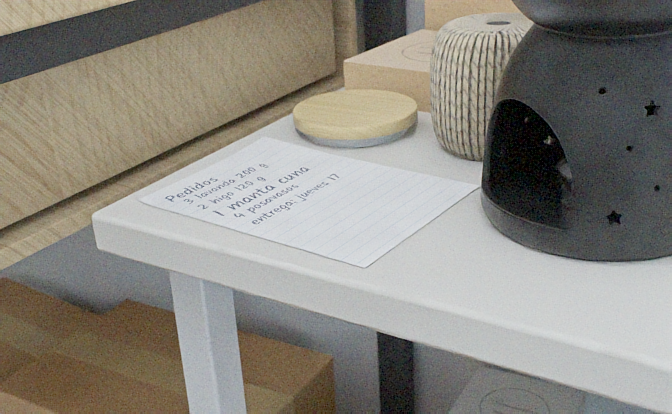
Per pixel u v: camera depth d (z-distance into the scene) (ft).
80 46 1.619
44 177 1.749
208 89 2.126
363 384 3.449
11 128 1.662
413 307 1.147
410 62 1.895
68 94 1.764
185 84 2.053
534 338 1.059
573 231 1.182
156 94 1.977
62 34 1.579
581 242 1.182
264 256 1.281
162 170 1.999
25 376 3.071
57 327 3.815
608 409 2.855
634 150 1.128
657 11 1.078
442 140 1.603
